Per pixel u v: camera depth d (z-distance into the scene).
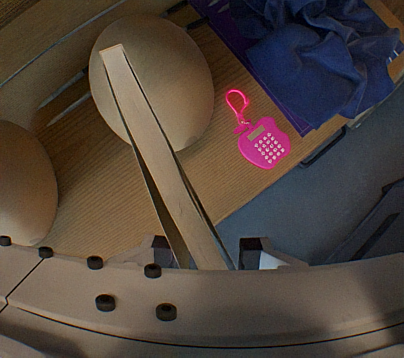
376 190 1.322
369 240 1.083
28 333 0.060
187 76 0.393
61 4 0.526
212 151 0.517
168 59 0.387
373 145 1.397
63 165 0.510
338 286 0.090
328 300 0.083
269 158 0.503
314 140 0.521
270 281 0.097
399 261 0.099
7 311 0.066
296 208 1.309
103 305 0.076
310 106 0.532
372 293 0.083
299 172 1.363
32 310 0.069
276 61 0.554
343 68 0.527
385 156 1.376
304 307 0.081
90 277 0.093
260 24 0.561
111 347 0.063
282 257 0.130
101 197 0.492
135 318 0.075
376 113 1.452
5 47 0.504
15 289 0.075
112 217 0.481
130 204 0.488
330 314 0.076
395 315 0.071
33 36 0.537
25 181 0.363
